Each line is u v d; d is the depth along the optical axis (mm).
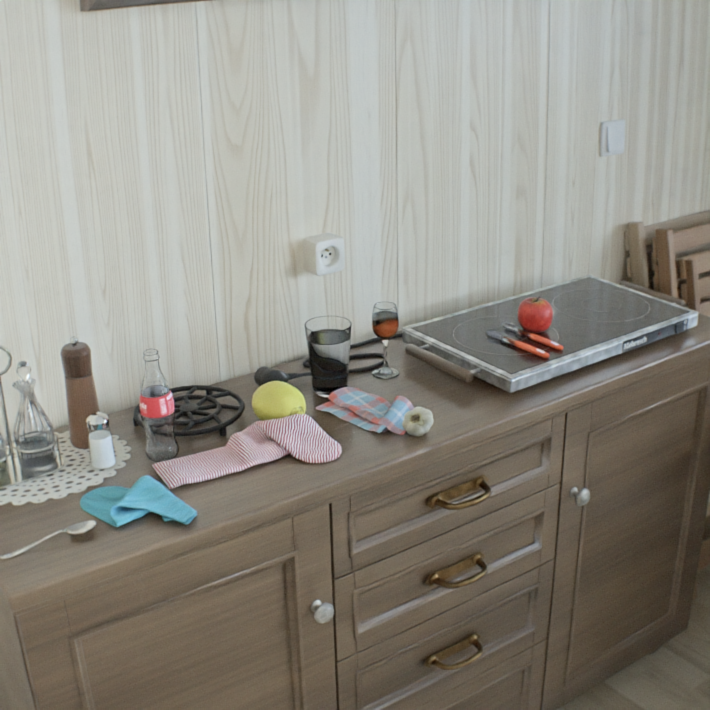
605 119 2260
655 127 2370
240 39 1689
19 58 1484
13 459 1522
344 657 1659
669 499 2107
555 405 1744
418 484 1635
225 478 1518
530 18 2044
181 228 1735
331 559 1581
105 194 1635
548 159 2192
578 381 1808
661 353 1916
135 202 1671
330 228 1914
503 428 1683
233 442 1584
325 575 1576
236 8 1667
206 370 1850
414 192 2005
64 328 1663
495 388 1790
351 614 1637
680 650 2371
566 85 2159
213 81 1685
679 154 2452
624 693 2242
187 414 1683
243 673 1550
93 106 1577
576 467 1865
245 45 1698
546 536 1876
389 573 1659
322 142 1847
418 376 1846
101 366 1724
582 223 2316
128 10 1561
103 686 1403
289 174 1827
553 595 1950
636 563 2108
